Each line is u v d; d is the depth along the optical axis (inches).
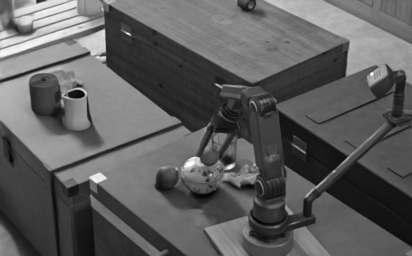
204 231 112.16
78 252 132.71
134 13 158.72
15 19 173.80
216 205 117.05
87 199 129.56
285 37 152.09
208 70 146.76
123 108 143.18
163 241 112.22
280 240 107.52
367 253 109.77
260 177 104.68
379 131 108.53
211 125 111.98
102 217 122.61
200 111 152.13
